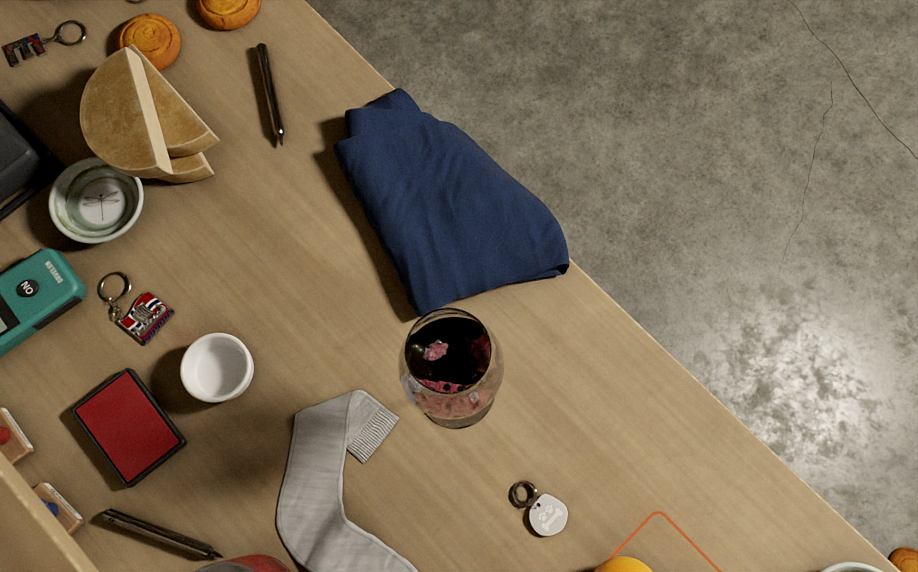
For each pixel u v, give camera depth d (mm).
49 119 975
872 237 1845
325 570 841
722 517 851
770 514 851
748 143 1905
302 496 864
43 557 434
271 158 957
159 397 895
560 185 1893
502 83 1957
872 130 1903
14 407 897
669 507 854
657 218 1868
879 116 1911
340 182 948
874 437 1745
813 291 1820
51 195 928
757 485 857
